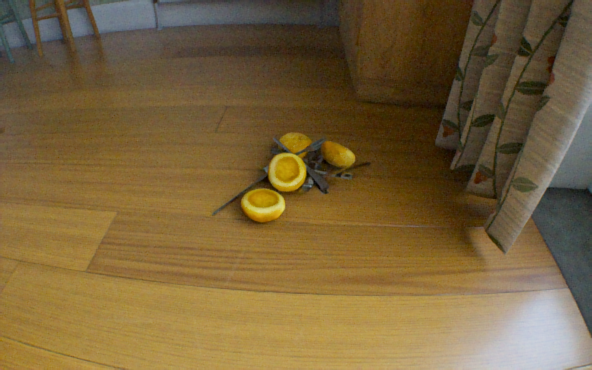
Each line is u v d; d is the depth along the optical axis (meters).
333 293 0.467
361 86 0.895
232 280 0.479
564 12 0.355
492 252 0.524
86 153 0.718
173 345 0.396
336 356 0.395
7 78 1.186
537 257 0.513
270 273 0.491
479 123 0.579
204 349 0.395
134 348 0.386
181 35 1.478
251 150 0.732
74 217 0.559
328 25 1.625
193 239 0.535
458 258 0.516
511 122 0.487
